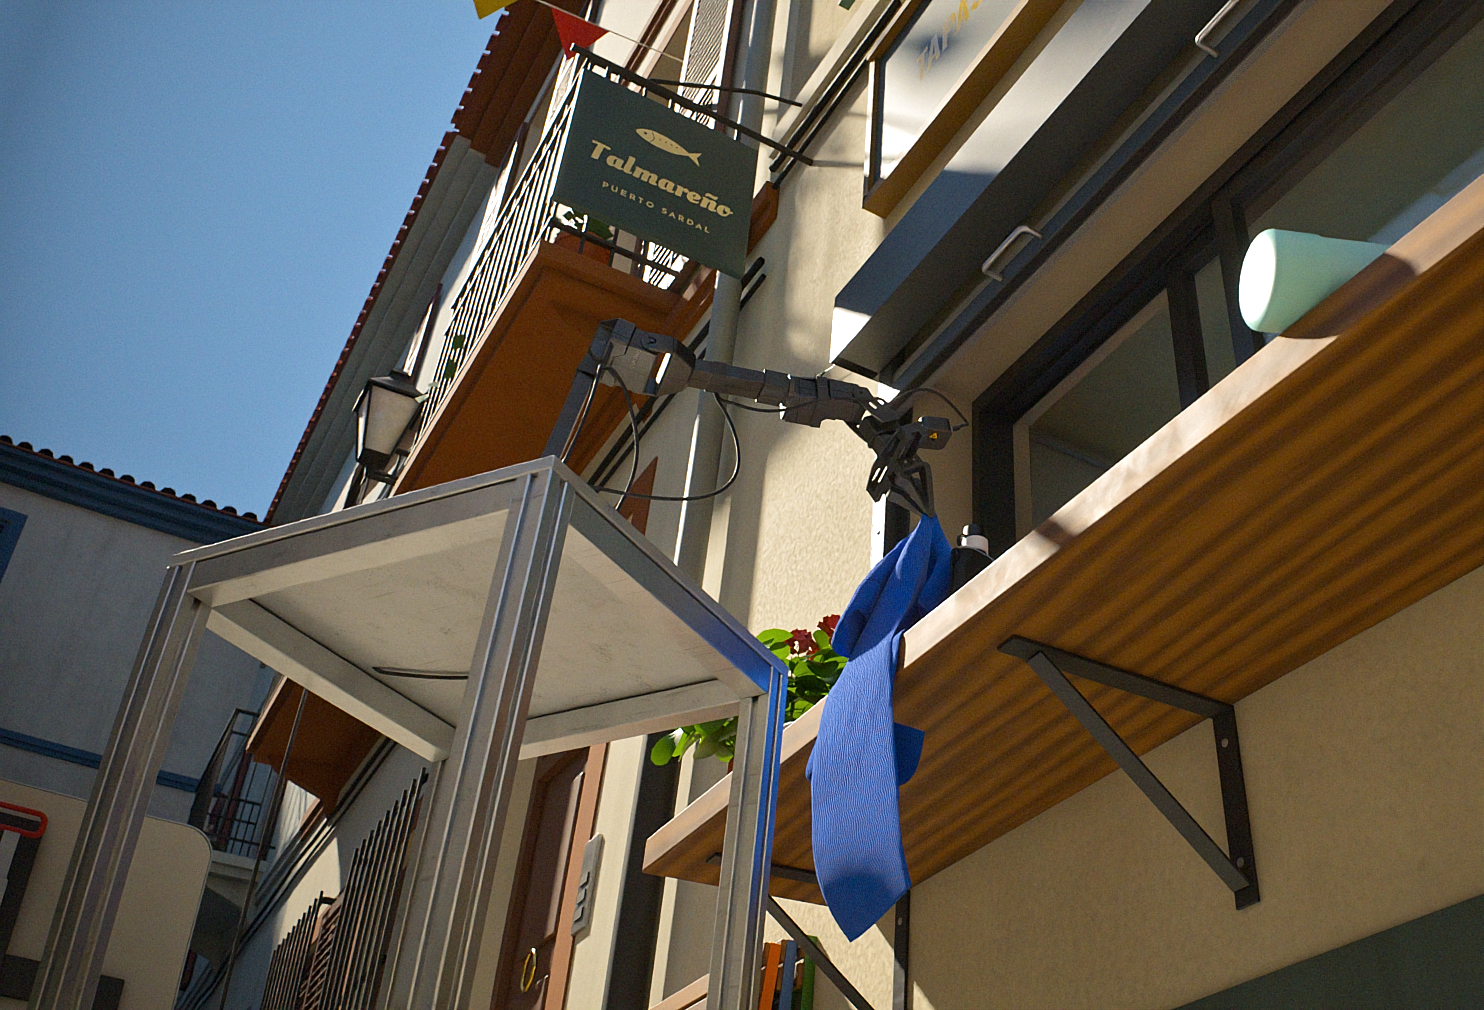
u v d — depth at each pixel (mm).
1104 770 1878
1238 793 1662
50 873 2054
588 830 3679
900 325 2805
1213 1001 1586
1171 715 1748
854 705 1670
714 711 1671
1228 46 2136
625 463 4720
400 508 1373
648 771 3160
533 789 4810
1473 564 1471
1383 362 1196
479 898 1103
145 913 2111
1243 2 2294
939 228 2635
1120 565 1453
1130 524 1390
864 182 3412
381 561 1380
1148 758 1836
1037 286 2696
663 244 3556
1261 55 2170
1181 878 1707
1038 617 1537
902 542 1864
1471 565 1473
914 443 1912
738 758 1602
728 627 1585
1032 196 2532
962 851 2102
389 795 6238
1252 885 1593
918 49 3448
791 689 2209
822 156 4008
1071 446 4025
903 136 3329
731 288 4083
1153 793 1597
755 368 3869
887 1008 2170
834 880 1549
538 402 5077
